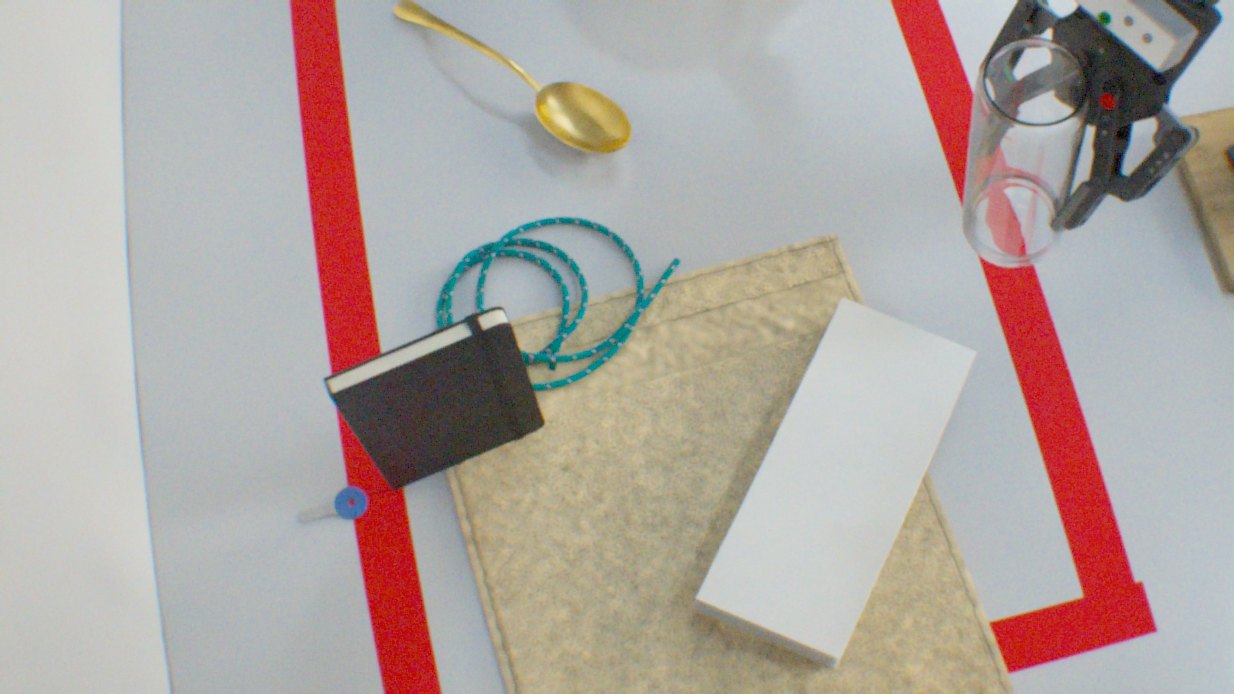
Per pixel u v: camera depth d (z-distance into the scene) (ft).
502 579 3.319
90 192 3.450
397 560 3.349
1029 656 3.246
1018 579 3.327
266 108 3.885
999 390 3.532
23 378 2.728
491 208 3.748
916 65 3.934
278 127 3.859
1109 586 3.315
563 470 3.434
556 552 3.348
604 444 3.462
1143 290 3.646
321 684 3.217
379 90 3.906
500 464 3.439
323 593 3.312
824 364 3.444
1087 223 3.728
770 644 3.253
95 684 2.707
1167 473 3.434
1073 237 3.711
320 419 3.500
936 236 3.712
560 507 3.395
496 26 3.993
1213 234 3.672
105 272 3.459
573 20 3.999
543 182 3.780
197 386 3.535
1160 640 3.255
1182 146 2.838
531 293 3.646
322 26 4.000
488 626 3.284
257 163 3.811
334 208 3.750
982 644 3.247
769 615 3.186
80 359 3.126
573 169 3.797
